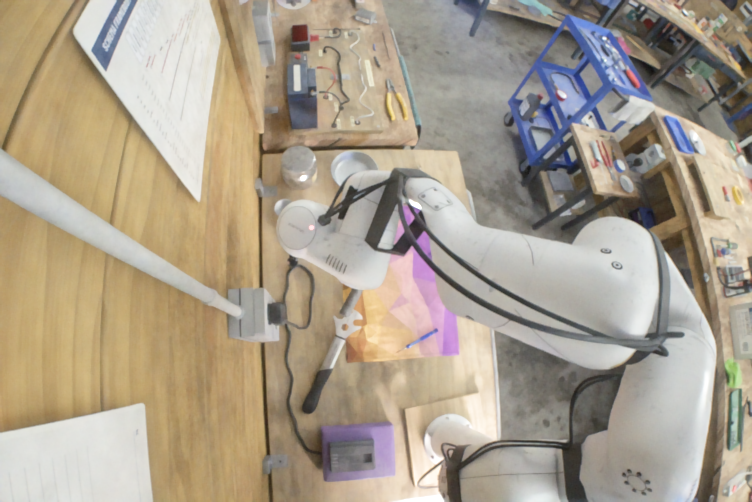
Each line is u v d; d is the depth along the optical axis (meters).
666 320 0.158
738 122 2.000
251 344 0.630
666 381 0.156
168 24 0.229
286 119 0.803
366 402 0.697
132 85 0.189
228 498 0.388
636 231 0.180
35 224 0.123
